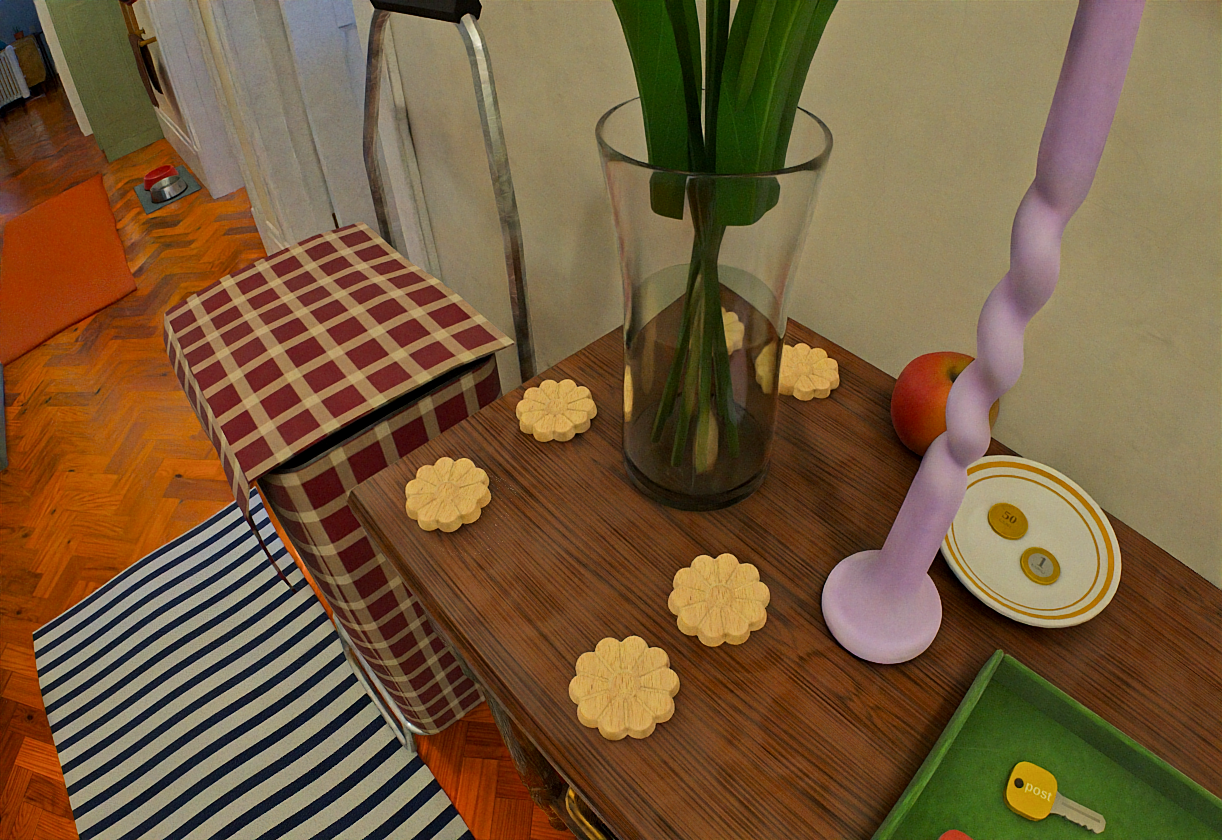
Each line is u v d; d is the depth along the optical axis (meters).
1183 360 0.292
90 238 2.425
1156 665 0.276
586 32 0.513
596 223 0.644
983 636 0.300
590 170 0.607
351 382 0.572
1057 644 0.292
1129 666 0.278
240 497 0.509
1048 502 0.343
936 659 0.294
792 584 0.328
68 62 2.701
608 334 0.471
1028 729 0.261
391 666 0.752
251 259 2.164
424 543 0.352
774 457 0.387
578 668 0.295
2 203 2.991
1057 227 0.161
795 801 0.254
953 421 0.216
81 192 2.845
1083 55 0.129
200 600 1.210
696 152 0.254
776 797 0.255
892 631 0.288
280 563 1.274
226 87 1.582
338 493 0.565
